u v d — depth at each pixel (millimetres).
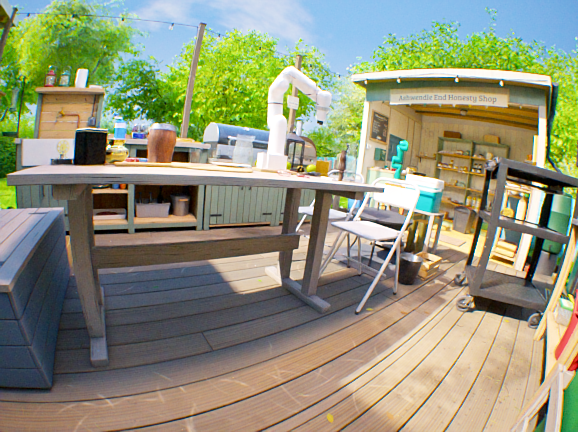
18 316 430
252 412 688
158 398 663
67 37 7437
